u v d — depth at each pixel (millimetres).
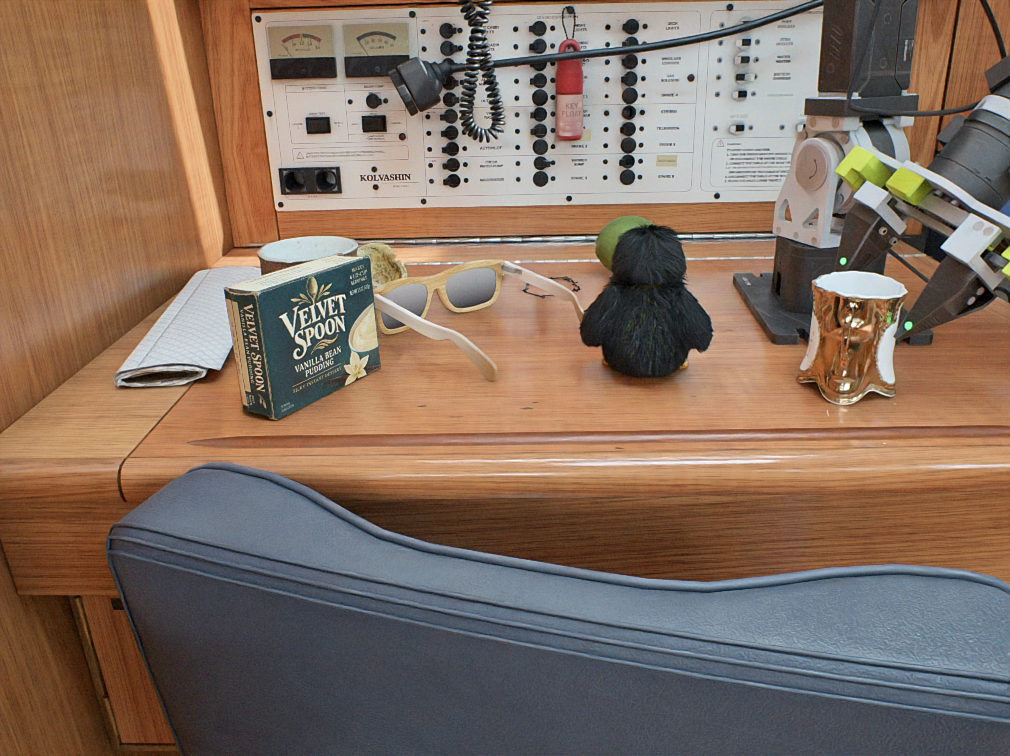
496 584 377
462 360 657
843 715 322
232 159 976
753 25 868
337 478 505
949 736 312
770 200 983
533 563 395
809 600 356
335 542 408
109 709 671
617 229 830
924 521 536
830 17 641
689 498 531
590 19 910
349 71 923
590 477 502
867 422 541
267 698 432
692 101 941
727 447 514
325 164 974
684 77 931
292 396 568
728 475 500
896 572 376
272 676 422
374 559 395
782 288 735
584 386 605
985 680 308
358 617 382
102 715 682
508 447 520
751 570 552
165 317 724
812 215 691
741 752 348
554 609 361
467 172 976
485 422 554
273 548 403
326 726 428
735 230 1000
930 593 354
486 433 540
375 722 414
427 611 372
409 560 395
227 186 988
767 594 363
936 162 542
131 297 749
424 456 512
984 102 532
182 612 420
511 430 542
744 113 945
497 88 883
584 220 998
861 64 616
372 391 605
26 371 587
